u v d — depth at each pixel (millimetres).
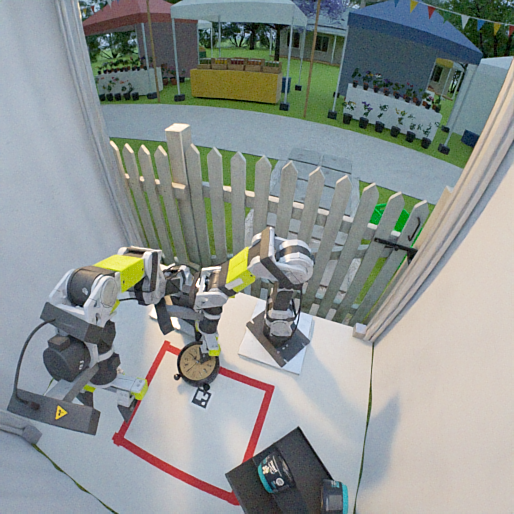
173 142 1031
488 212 329
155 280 483
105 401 579
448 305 399
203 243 1445
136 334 734
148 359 683
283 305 584
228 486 475
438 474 261
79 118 517
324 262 1235
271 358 704
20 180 409
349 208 2633
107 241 760
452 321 373
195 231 1406
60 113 460
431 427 325
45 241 513
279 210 1113
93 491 416
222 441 550
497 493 148
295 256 481
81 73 437
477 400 250
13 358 455
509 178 281
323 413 609
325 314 1528
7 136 352
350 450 538
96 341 293
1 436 364
